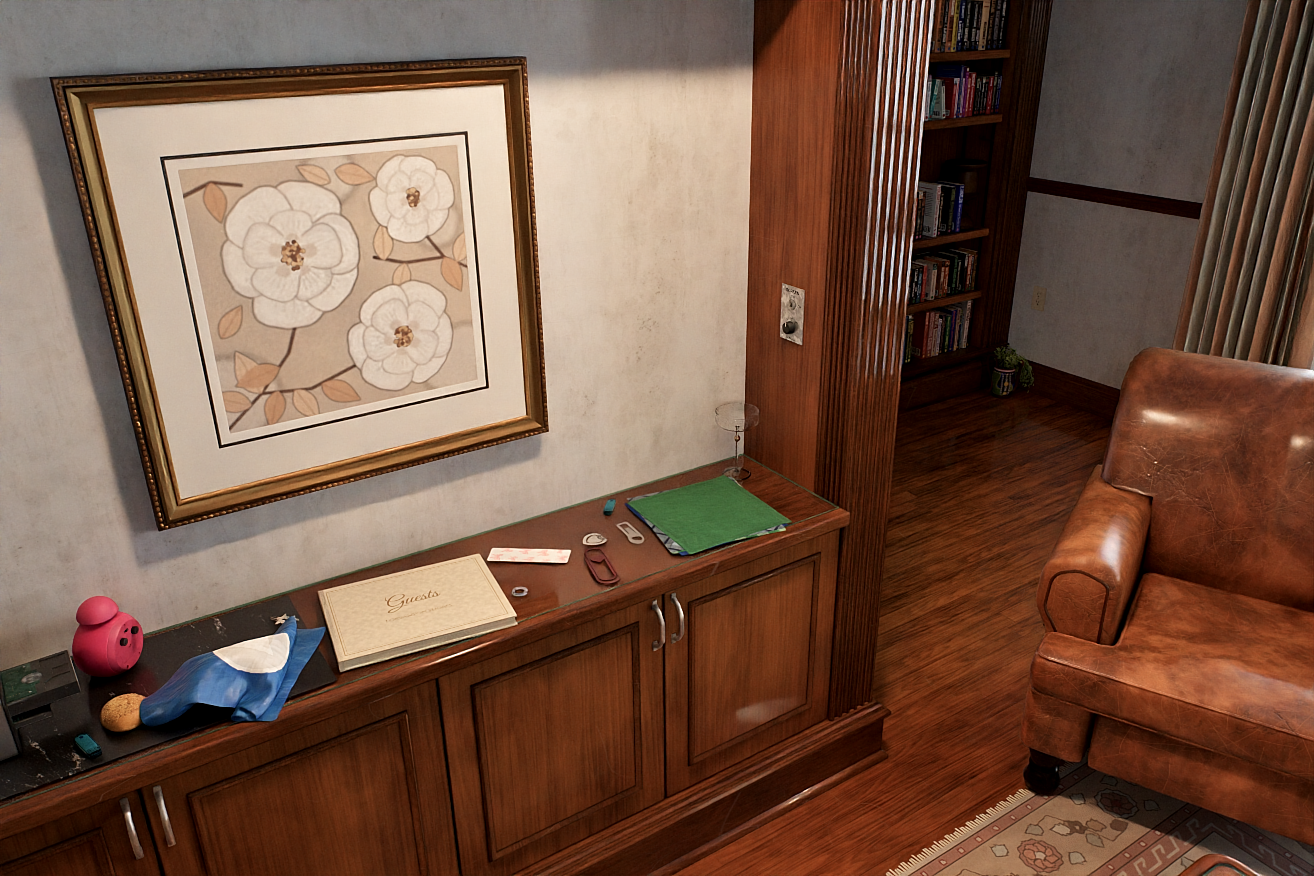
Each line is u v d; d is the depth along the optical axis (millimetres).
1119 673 2183
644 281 2162
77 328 1591
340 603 1851
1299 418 2453
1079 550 2312
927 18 1879
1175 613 2377
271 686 1613
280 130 1637
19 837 1441
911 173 1992
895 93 1890
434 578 1927
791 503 2251
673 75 2036
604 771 2070
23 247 1515
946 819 2374
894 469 4136
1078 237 4527
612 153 2018
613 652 1973
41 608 1698
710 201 2190
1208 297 3978
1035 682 2277
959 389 4886
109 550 1729
